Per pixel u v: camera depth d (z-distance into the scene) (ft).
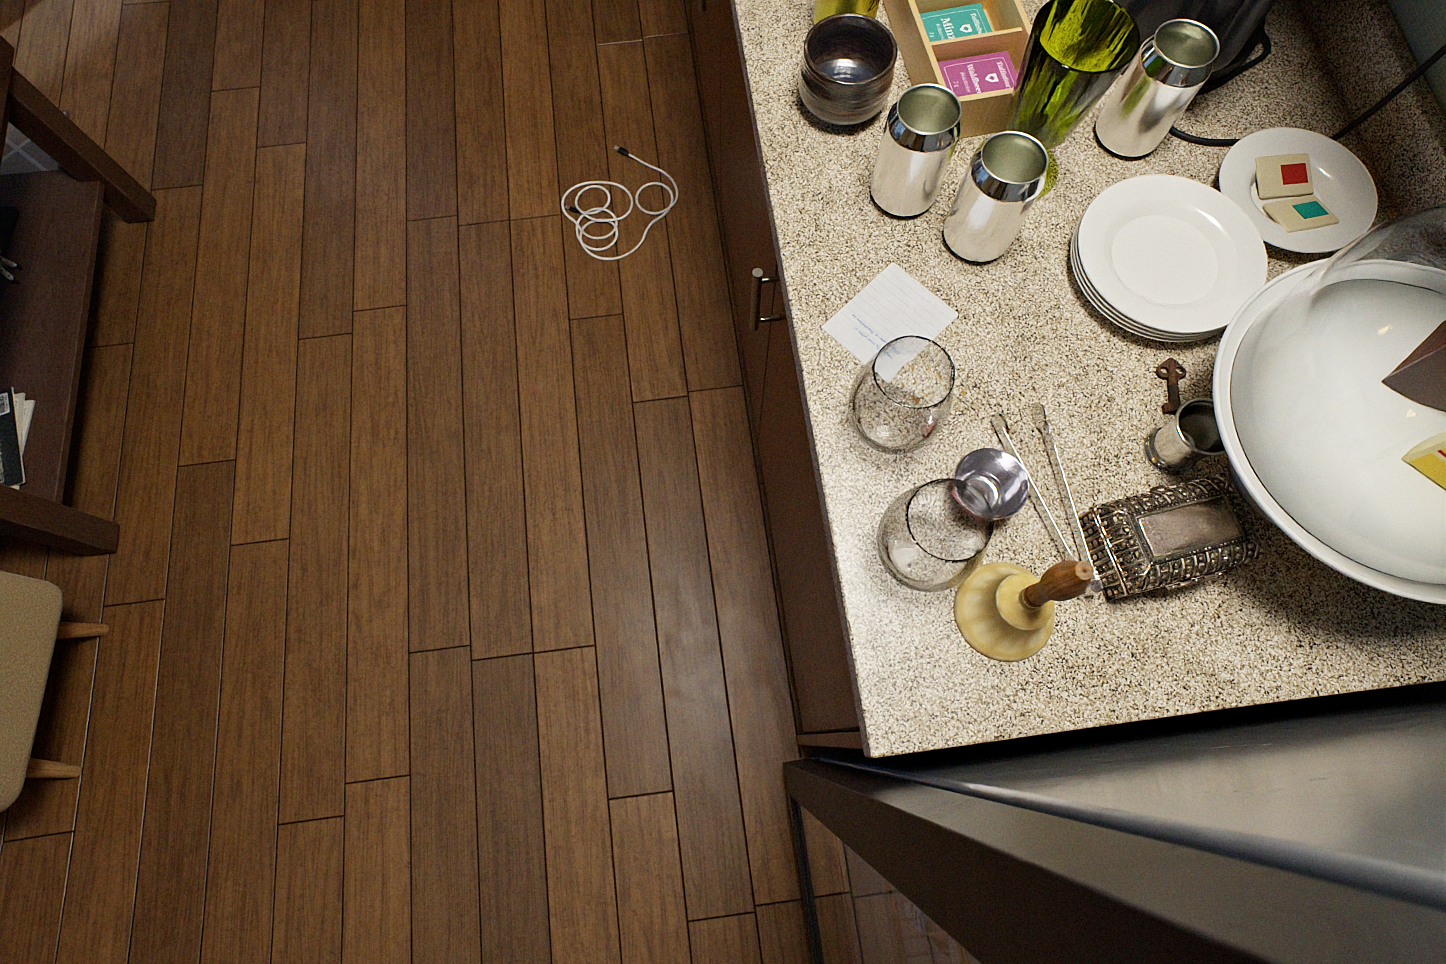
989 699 2.093
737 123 3.960
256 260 5.969
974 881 1.040
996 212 2.255
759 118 2.700
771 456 4.361
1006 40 2.641
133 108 6.426
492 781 4.795
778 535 4.525
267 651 5.048
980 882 1.015
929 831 1.251
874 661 2.126
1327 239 2.464
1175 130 2.650
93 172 5.550
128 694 4.968
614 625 5.090
